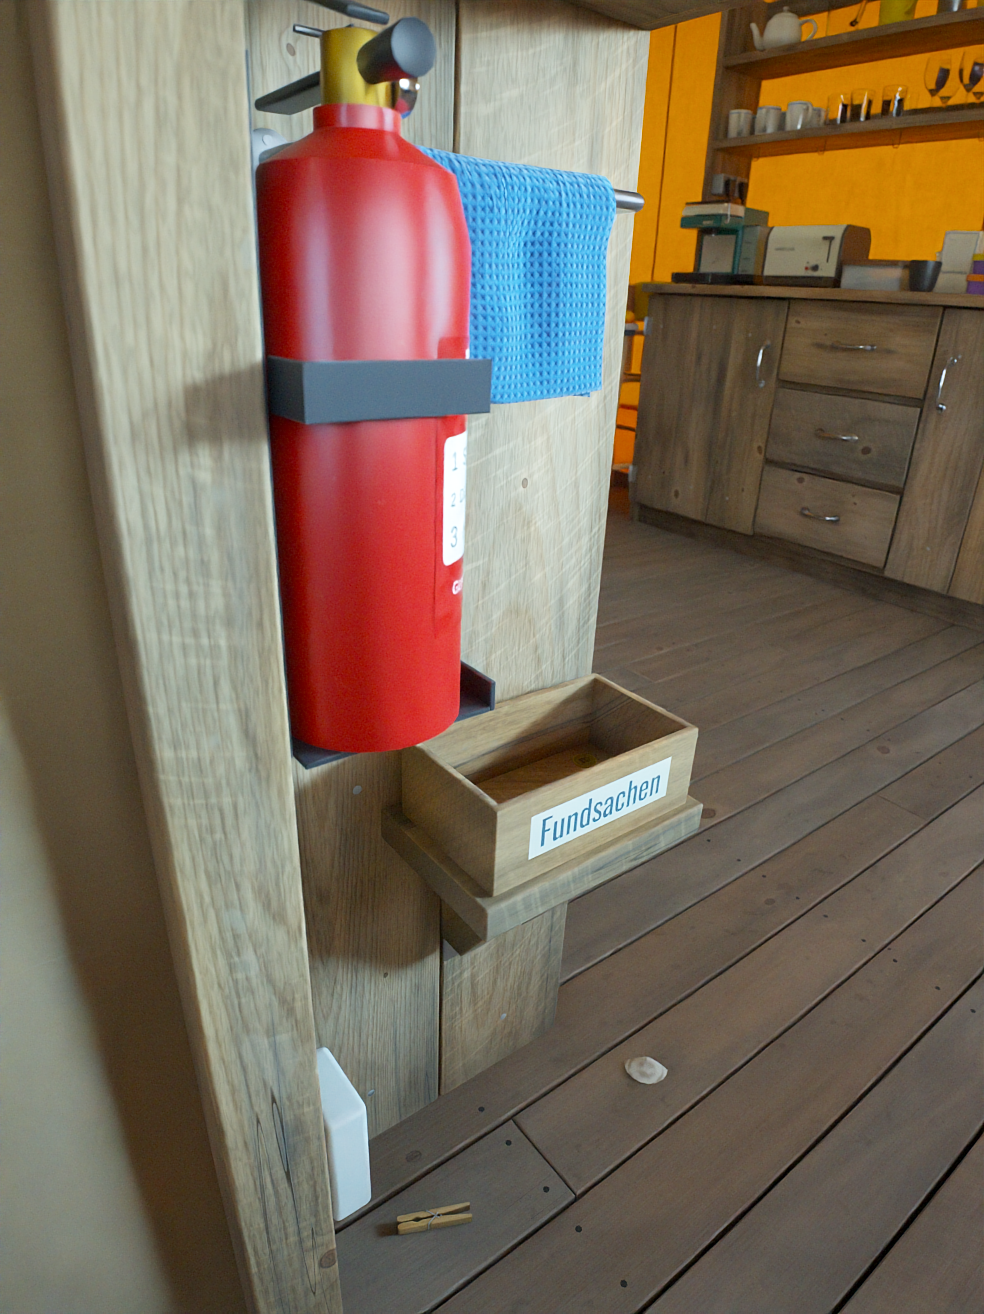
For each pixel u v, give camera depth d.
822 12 2.565
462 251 0.358
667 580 2.568
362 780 0.638
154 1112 0.490
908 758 1.587
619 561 2.735
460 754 0.662
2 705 0.350
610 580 2.544
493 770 0.694
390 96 0.347
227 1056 0.460
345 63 0.329
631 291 3.349
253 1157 0.505
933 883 1.233
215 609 0.359
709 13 0.506
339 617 0.395
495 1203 0.765
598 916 1.146
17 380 0.312
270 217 0.332
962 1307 0.680
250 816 0.410
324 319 0.338
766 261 2.514
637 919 1.143
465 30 0.472
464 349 0.380
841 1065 0.922
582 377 0.550
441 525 0.397
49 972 0.407
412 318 0.346
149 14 0.263
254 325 0.325
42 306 0.308
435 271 0.345
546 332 0.516
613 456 3.765
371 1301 0.679
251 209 0.308
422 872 0.620
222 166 0.295
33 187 0.291
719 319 2.666
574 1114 0.857
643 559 2.769
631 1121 0.851
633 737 0.708
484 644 0.666
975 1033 0.966
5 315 0.301
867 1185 0.787
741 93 2.768
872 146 2.548
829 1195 0.778
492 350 0.490
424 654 0.418
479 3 0.471
